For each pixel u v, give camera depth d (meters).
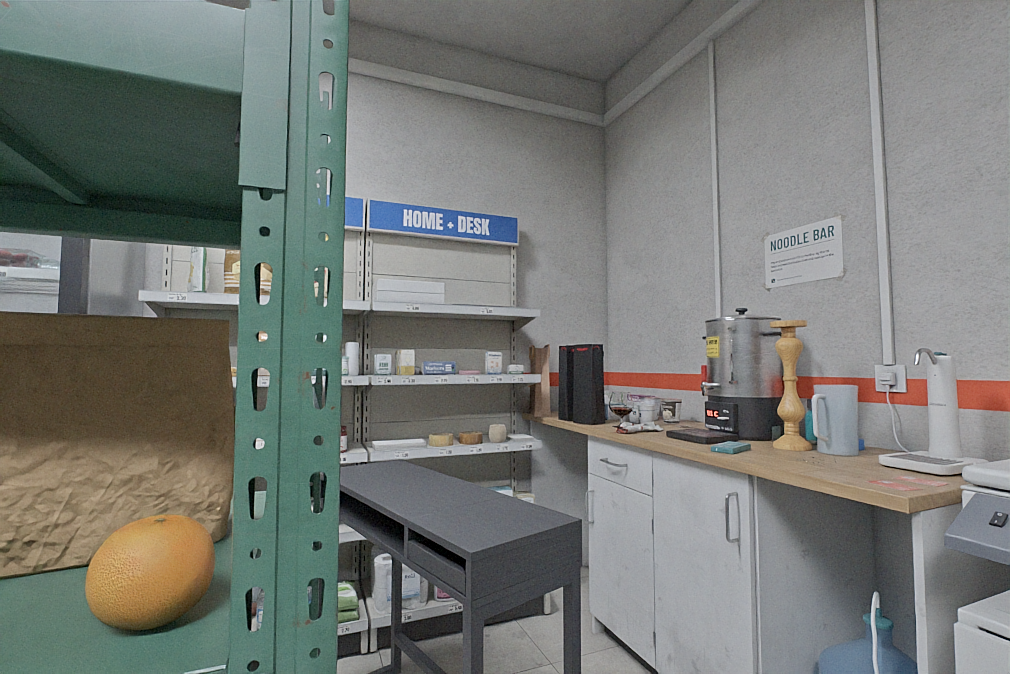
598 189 2.932
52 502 0.409
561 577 1.076
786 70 1.834
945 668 0.960
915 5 1.437
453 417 2.456
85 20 0.263
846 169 1.620
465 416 2.480
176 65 0.279
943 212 1.365
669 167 2.430
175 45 0.279
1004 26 1.247
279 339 0.292
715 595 1.409
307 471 0.294
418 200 2.503
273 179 0.293
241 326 0.284
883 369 1.495
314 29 0.309
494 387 2.549
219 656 0.293
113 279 1.673
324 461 0.297
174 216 0.633
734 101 2.060
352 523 1.371
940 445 1.214
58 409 0.427
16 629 0.320
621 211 2.799
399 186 2.469
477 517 1.136
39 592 0.373
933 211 1.388
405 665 1.811
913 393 1.425
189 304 1.903
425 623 1.982
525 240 2.725
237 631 0.275
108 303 1.636
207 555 0.336
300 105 0.305
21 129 0.440
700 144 2.238
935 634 0.953
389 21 2.439
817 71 1.719
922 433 1.402
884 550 1.464
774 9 1.886
